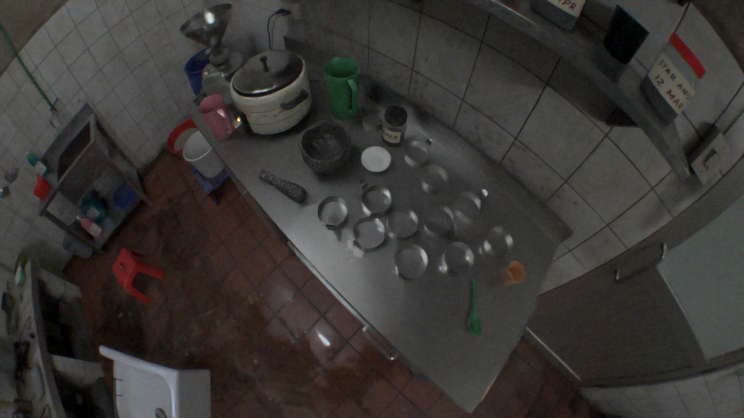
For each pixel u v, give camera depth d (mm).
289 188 766
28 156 778
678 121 217
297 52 1139
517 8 278
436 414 1129
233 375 1224
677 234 306
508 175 731
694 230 247
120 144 1572
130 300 1376
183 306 1391
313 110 980
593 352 818
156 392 1056
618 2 214
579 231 627
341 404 1175
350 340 1334
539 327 1103
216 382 1196
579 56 233
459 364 578
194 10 1447
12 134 606
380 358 1287
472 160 816
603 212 519
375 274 694
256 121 834
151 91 1580
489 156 762
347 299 665
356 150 884
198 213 1694
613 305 621
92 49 952
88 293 1360
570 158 537
